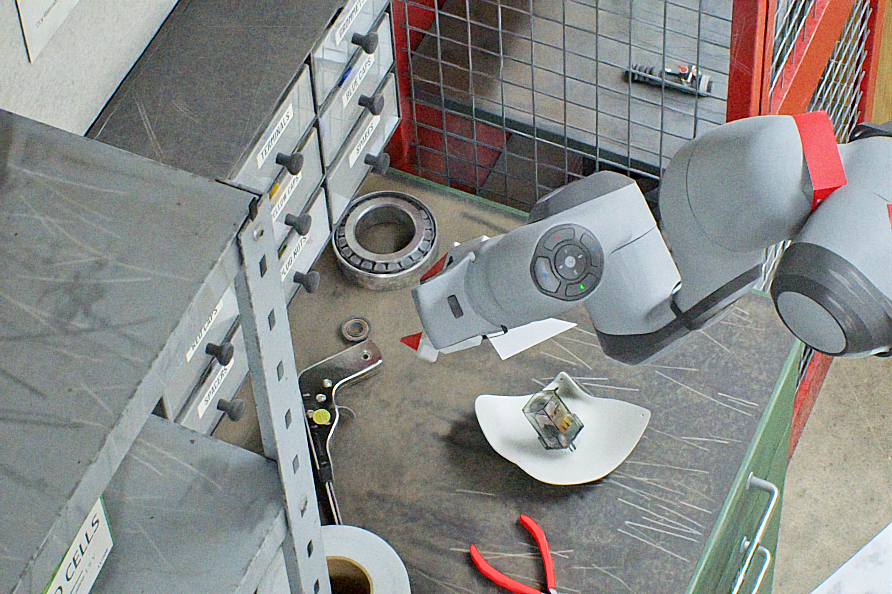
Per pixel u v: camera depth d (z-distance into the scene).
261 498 1.616
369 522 2.530
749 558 2.546
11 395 1.328
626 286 2.248
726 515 2.519
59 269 1.382
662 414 2.597
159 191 1.415
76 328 1.355
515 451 2.556
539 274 2.180
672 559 2.484
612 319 2.261
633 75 2.832
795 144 1.954
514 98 2.834
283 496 1.599
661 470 2.552
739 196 1.971
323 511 2.541
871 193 1.914
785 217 1.961
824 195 1.943
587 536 2.506
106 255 1.387
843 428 3.713
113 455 1.320
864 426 3.713
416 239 2.719
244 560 1.586
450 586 2.477
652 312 2.228
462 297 2.295
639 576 2.473
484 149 3.273
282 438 1.556
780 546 3.588
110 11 2.155
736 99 2.570
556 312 2.211
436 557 2.500
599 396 2.615
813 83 2.868
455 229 2.768
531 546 2.502
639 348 2.252
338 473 2.570
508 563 2.491
